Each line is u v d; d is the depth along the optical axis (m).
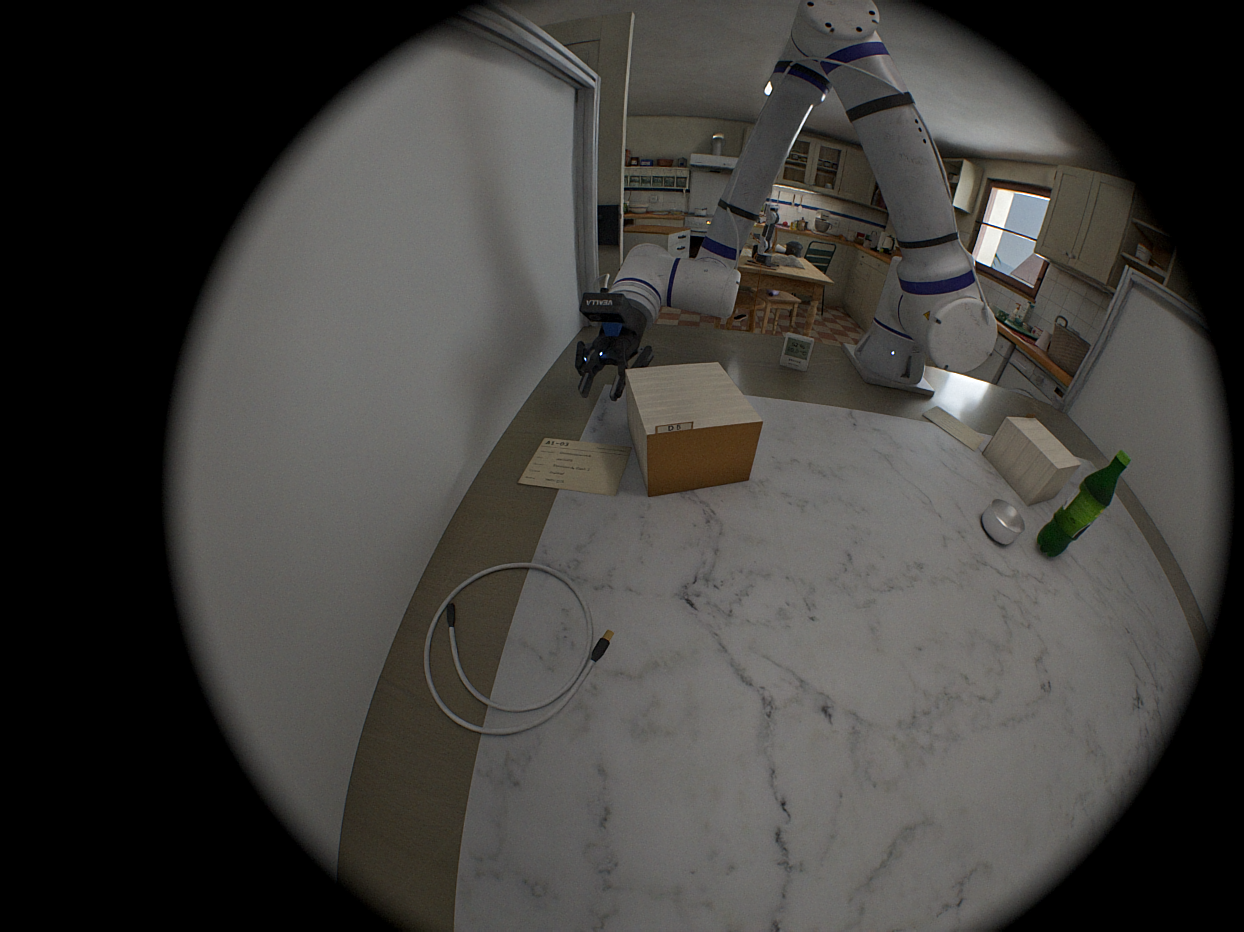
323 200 0.128
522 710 0.273
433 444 0.371
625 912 0.159
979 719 0.281
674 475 0.465
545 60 0.293
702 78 1.720
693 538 0.439
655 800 0.236
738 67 1.441
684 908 0.167
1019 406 0.893
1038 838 0.161
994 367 1.725
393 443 0.299
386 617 0.288
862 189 3.296
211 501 0.096
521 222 0.463
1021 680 0.307
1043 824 0.171
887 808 0.227
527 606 0.353
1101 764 0.195
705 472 0.479
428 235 0.275
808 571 0.417
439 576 0.361
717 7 0.696
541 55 0.265
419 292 0.292
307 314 0.160
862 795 0.239
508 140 0.340
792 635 0.358
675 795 0.241
